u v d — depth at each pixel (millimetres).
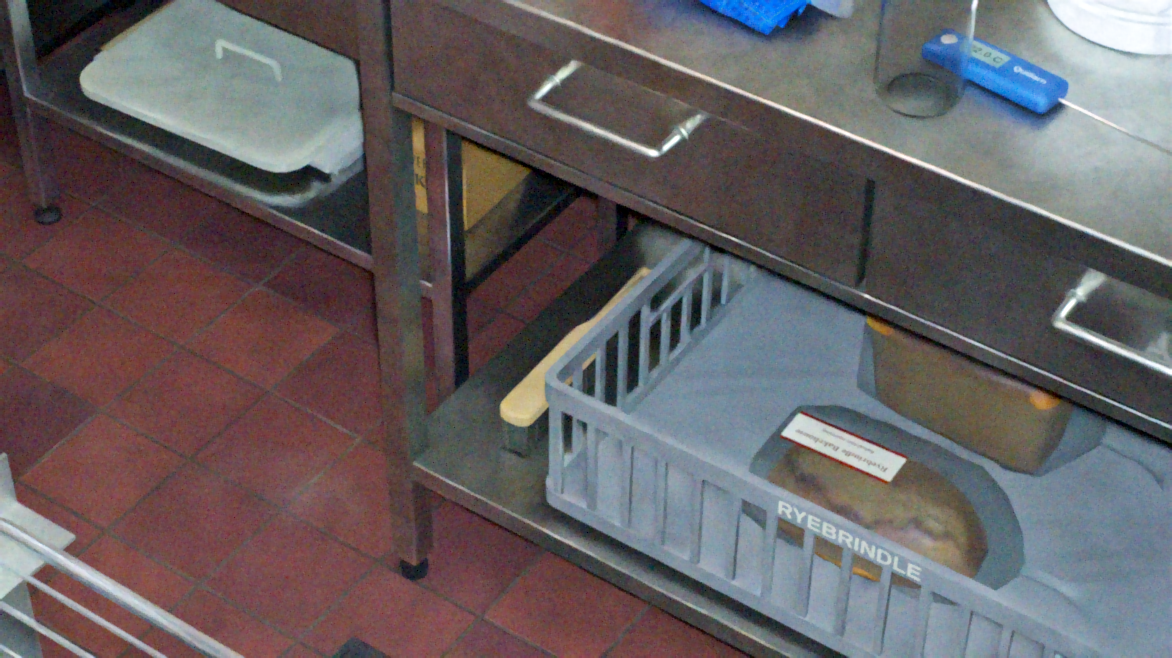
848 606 2457
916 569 2272
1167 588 2478
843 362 2745
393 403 2588
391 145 2345
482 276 2866
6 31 3071
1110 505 2570
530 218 2931
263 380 3037
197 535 2828
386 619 2727
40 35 3410
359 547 2814
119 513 2855
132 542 2819
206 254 3230
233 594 2756
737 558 2508
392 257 2442
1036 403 2510
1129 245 1826
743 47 2026
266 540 2822
